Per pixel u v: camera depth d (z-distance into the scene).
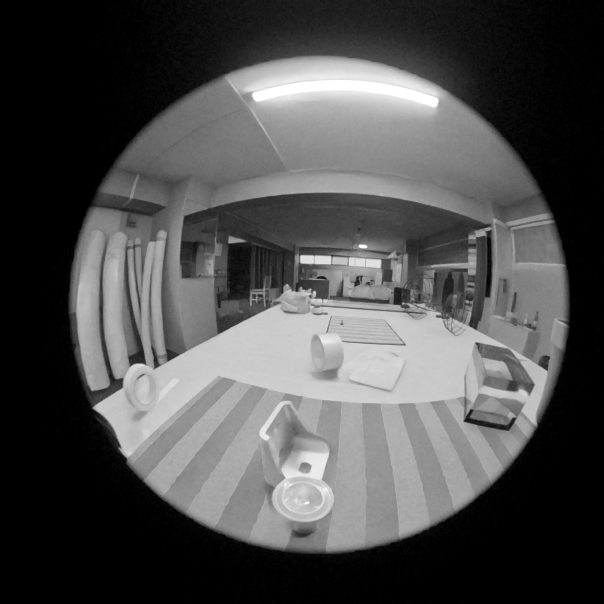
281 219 3.681
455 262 2.647
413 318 0.974
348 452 0.176
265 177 1.682
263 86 0.382
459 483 0.075
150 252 1.263
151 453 0.087
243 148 1.078
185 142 0.708
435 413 0.227
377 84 0.340
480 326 1.604
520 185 0.546
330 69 0.270
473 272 1.722
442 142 0.709
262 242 5.068
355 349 0.537
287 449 0.170
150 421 0.141
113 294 0.886
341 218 3.477
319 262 8.342
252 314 4.050
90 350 0.496
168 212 1.416
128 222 1.045
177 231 1.437
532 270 0.859
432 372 0.375
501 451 0.081
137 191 0.857
